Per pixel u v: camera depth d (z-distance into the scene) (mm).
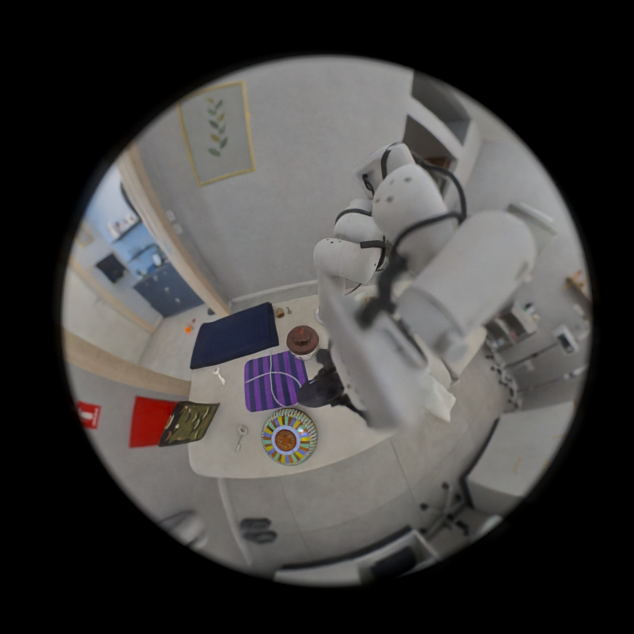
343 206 904
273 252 1099
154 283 719
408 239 88
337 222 261
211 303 1005
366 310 61
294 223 930
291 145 380
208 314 1238
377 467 478
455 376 351
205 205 489
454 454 406
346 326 63
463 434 489
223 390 291
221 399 272
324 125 284
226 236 773
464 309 51
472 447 382
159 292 832
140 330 731
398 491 333
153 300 831
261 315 468
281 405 287
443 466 372
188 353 896
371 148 454
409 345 77
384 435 246
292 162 492
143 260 596
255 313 475
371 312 58
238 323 439
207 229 639
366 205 243
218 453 170
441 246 80
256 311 481
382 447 569
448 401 214
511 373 641
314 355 395
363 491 371
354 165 585
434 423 619
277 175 546
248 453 193
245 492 300
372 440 239
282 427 202
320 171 598
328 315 80
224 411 252
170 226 375
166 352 840
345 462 518
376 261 233
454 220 1083
